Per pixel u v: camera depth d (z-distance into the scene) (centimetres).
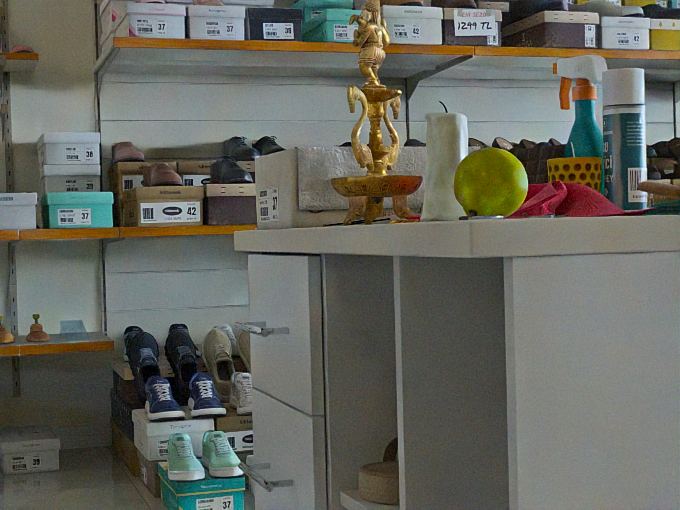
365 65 133.9
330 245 133.7
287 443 162.6
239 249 178.5
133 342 378.4
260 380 176.6
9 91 411.2
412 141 439.6
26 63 393.4
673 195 137.7
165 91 428.3
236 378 355.7
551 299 99.3
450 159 118.8
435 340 125.3
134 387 377.6
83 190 388.9
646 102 489.9
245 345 386.2
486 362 127.2
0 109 411.5
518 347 98.4
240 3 404.3
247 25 375.2
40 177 410.7
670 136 493.6
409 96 454.2
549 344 99.2
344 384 150.7
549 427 99.3
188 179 400.5
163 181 365.1
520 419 98.5
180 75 429.9
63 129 418.2
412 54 397.2
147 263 426.9
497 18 397.4
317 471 150.8
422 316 124.8
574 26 405.5
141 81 425.6
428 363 125.1
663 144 470.2
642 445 102.1
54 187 386.3
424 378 125.0
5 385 413.0
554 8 405.7
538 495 99.1
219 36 370.0
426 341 125.0
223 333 388.3
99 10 420.8
